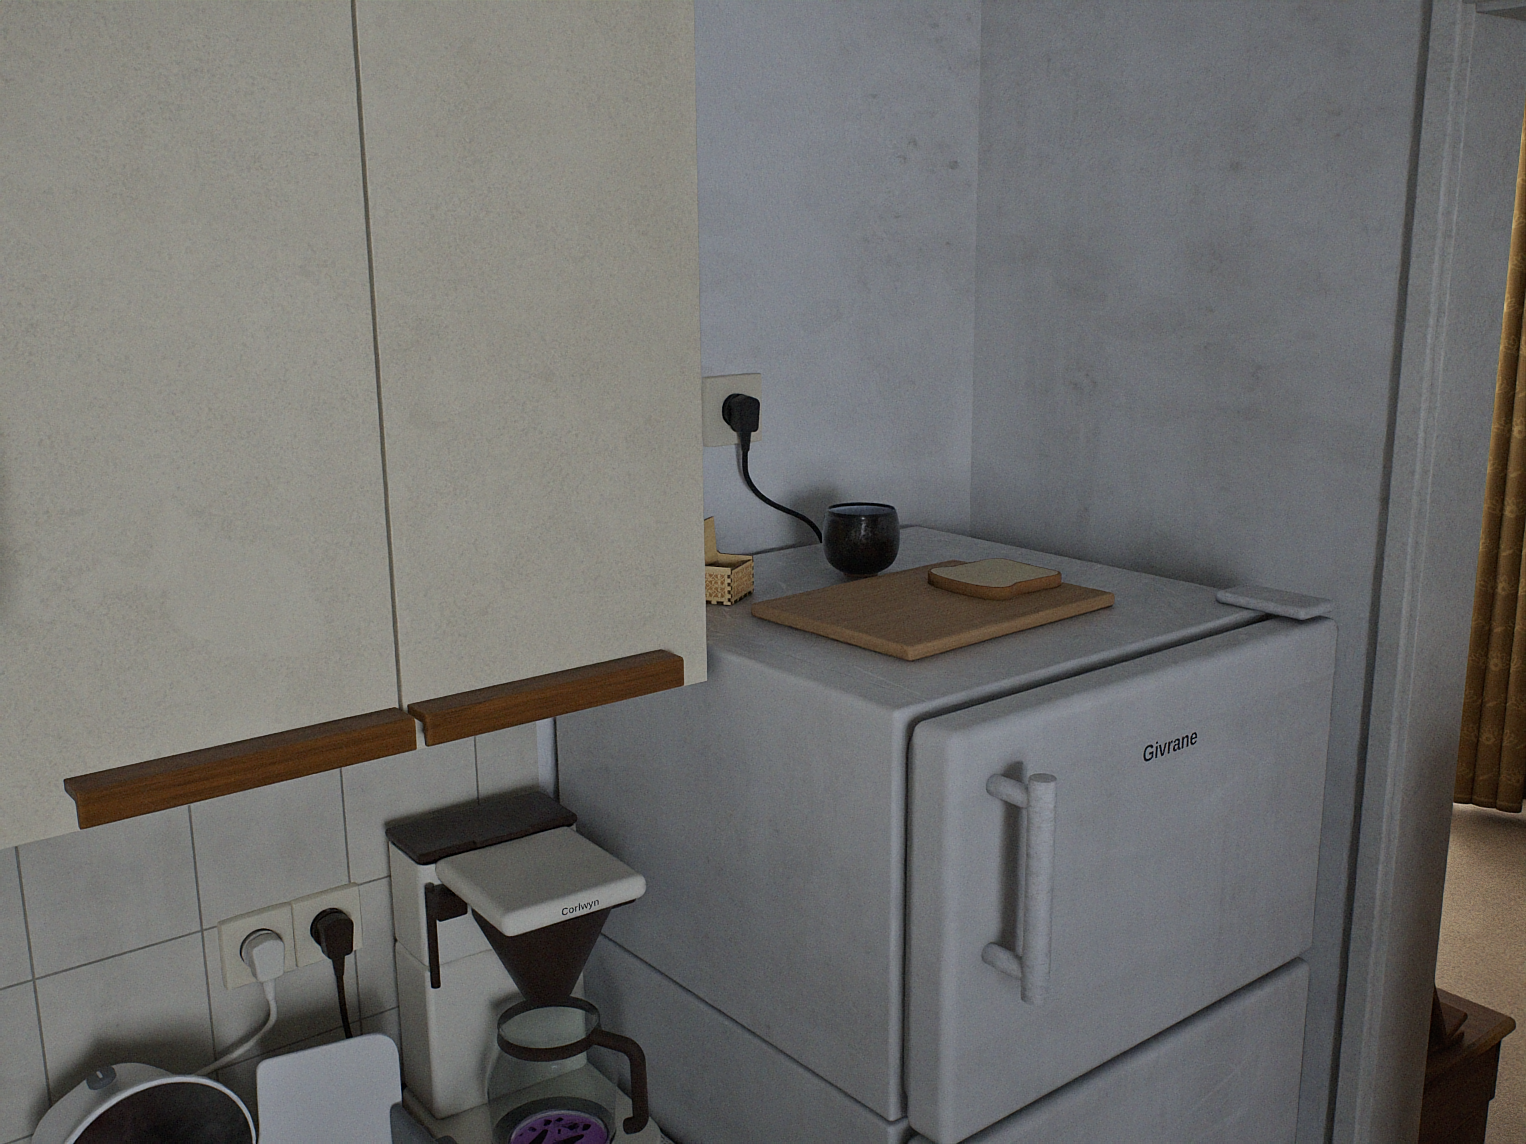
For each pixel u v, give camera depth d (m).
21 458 0.956
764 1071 1.394
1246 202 1.621
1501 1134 3.037
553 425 1.202
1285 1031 1.531
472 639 1.188
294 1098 1.360
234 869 1.433
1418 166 1.453
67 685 0.998
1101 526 1.845
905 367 1.894
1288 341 1.606
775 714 1.297
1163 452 1.755
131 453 0.998
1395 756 1.575
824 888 1.279
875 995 1.246
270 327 1.043
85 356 0.970
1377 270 1.516
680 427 1.282
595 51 1.167
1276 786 1.435
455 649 1.180
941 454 1.963
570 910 1.347
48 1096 1.357
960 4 1.847
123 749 1.029
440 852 1.441
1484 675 4.568
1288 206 1.583
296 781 1.458
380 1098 1.418
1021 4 1.820
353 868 1.513
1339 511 1.589
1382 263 1.511
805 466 1.816
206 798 1.037
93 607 1.000
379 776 1.514
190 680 1.050
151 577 1.021
